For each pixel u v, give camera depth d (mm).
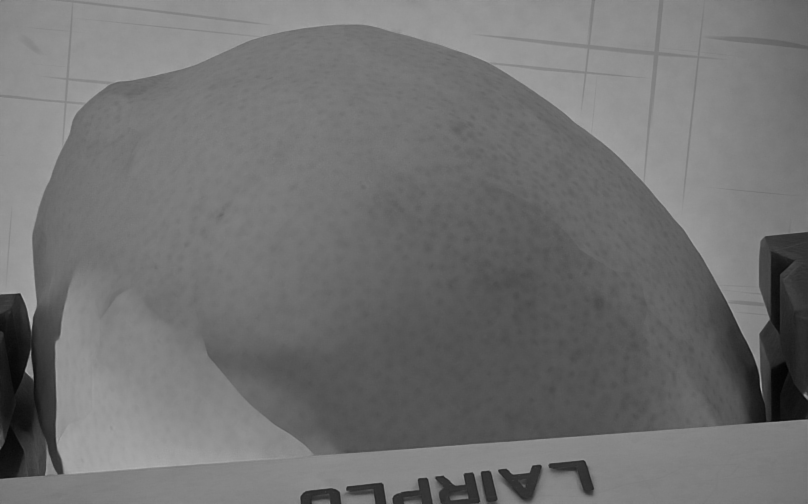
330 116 172
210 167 173
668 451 139
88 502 138
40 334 184
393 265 167
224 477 140
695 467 136
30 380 195
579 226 173
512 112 179
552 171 175
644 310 173
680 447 139
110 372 172
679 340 174
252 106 175
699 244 451
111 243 175
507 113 178
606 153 184
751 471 135
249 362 167
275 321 167
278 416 166
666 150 450
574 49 447
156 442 170
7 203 440
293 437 166
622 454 139
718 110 450
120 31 440
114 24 440
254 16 442
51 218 185
